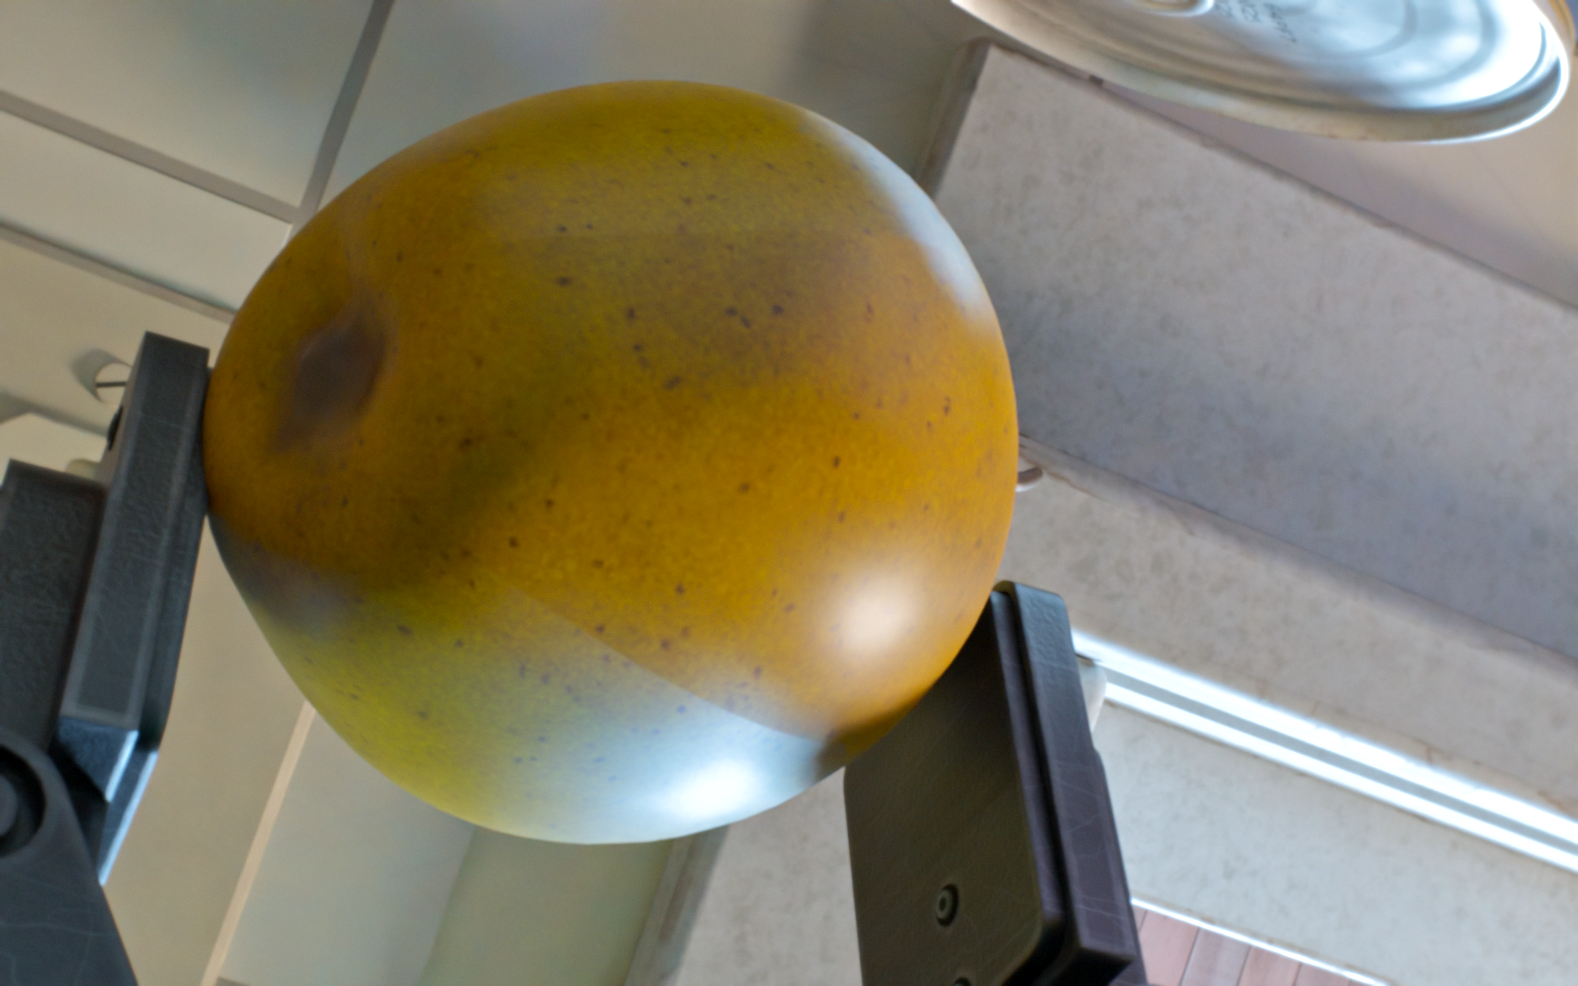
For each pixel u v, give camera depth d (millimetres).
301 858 312
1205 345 341
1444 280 353
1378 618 325
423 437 143
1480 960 472
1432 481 353
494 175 149
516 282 144
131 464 155
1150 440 339
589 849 328
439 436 143
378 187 154
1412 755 329
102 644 143
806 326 151
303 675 161
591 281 145
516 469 143
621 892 329
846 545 152
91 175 300
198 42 303
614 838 171
